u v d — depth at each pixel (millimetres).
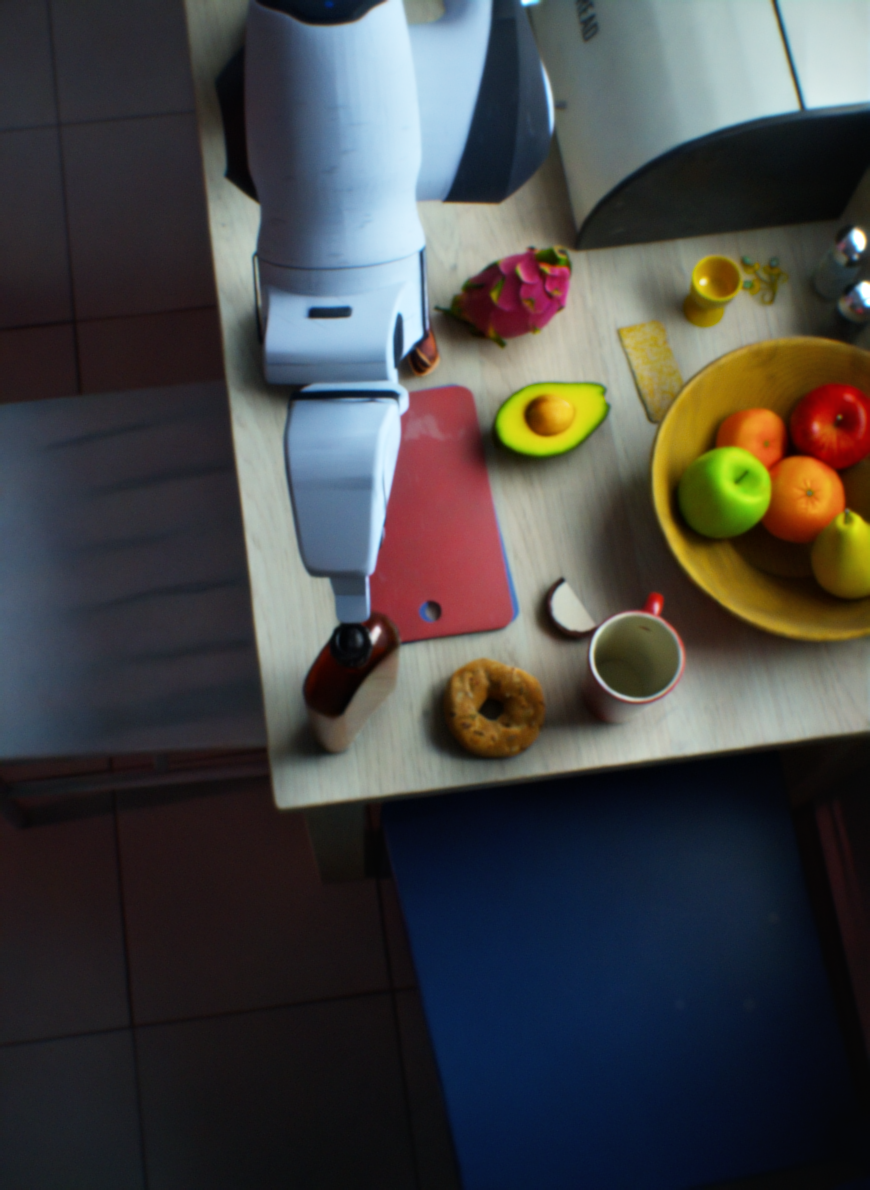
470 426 1412
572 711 1344
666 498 1342
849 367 1376
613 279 1470
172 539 1680
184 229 2303
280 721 1334
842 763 1642
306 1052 1962
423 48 828
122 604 1656
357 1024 1974
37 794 1845
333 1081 1952
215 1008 1974
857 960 1906
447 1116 1514
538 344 1448
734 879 1590
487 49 829
